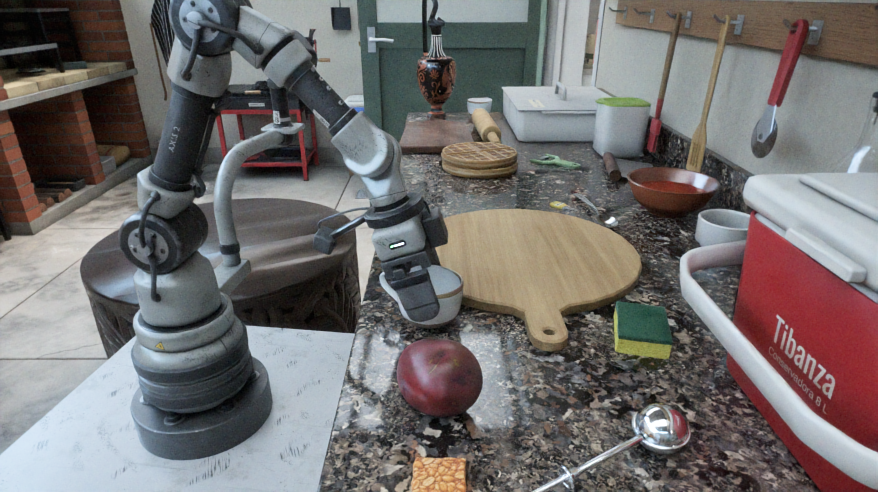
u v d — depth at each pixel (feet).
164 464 2.290
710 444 1.634
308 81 1.832
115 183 13.087
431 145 4.632
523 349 2.073
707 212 2.955
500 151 4.200
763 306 1.685
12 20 11.848
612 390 1.858
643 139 4.420
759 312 1.709
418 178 4.000
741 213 2.921
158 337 2.160
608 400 1.812
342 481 1.514
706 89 3.773
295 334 3.162
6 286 8.614
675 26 3.874
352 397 1.829
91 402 2.639
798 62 2.813
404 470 1.548
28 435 2.443
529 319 2.165
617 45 5.626
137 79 13.929
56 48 11.380
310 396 2.674
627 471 1.543
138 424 2.299
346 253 6.157
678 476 1.526
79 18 12.945
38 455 2.336
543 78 9.528
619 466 1.559
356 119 1.875
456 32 9.073
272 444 2.390
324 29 13.430
